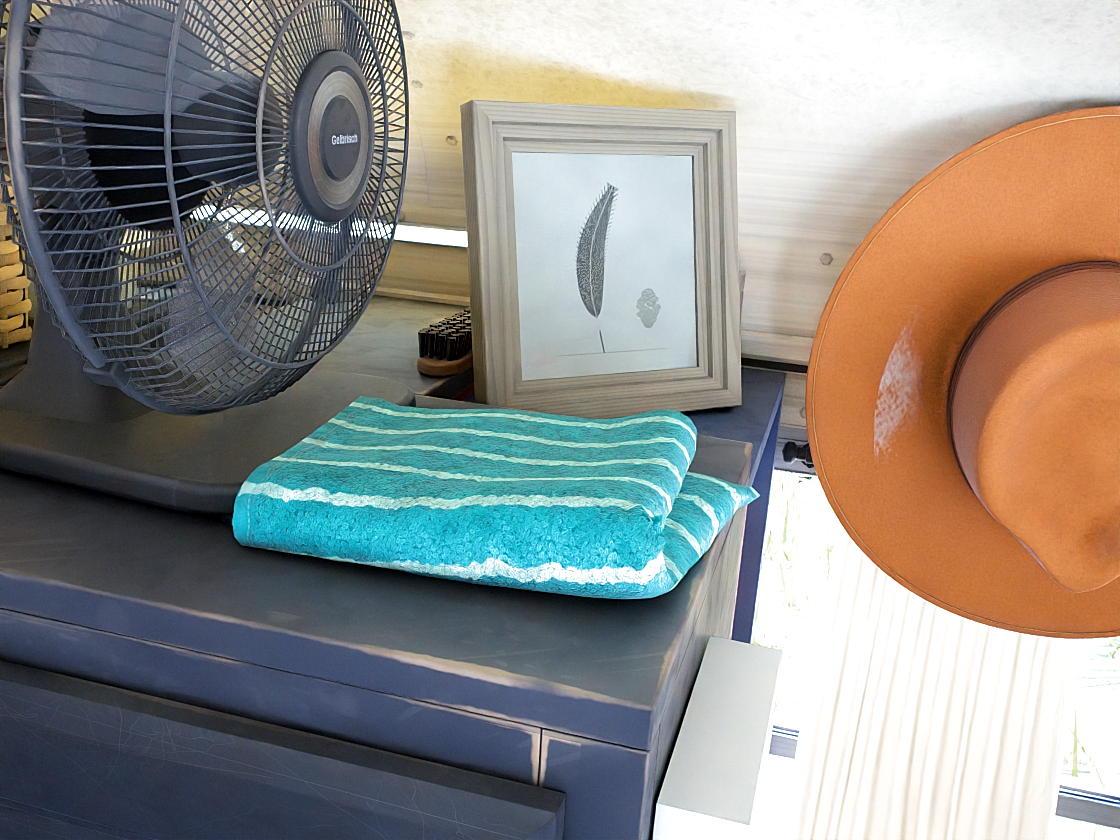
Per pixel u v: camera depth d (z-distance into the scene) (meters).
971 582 0.827
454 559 0.431
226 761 0.405
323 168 0.507
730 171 0.754
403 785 0.388
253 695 0.415
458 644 0.399
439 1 0.728
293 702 0.411
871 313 0.759
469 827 0.380
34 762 0.432
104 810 0.428
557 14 0.718
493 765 0.393
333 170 0.513
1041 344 0.647
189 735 0.410
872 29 0.667
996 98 0.716
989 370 0.683
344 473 0.471
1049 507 0.680
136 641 0.424
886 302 0.754
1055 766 0.877
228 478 0.488
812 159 0.817
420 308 0.935
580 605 0.434
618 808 0.382
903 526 0.822
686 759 0.426
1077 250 0.712
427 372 0.731
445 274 0.957
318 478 0.466
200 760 0.408
